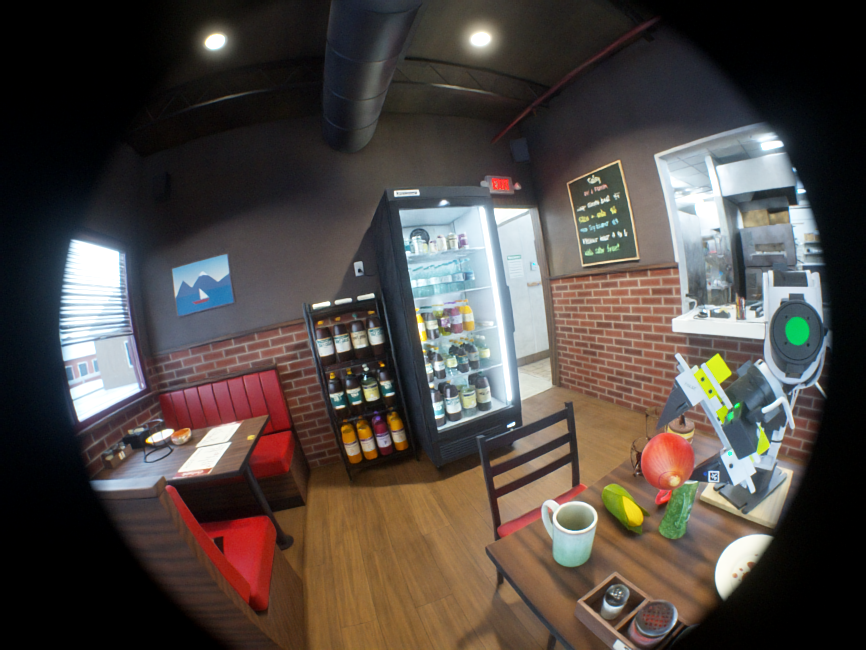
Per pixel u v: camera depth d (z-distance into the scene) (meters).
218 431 1.345
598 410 2.441
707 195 5.446
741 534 0.294
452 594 0.972
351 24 0.674
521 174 2.811
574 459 1.001
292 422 2.110
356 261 2.273
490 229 1.873
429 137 2.400
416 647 0.704
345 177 2.163
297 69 1.278
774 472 0.355
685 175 4.184
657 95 1.294
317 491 1.881
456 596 0.958
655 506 0.493
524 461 0.935
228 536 0.843
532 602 0.363
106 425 0.913
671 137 1.362
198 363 1.813
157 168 1.463
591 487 0.636
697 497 0.457
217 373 1.883
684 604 0.234
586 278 2.535
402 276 1.676
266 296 2.020
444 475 1.959
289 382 2.124
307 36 1.066
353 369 2.319
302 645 0.639
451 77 1.834
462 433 1.918
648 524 0.452
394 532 1.430
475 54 1.558
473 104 2.285
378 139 2.226
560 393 3.026
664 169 1.555
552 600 0.356
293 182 2.003
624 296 2.174
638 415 2.151
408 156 2.346
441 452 1.865
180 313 1.725
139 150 1.245
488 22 1.209
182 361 1.752
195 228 1.719
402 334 1.921
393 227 1.630
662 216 1.669
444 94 2.074
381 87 1.154
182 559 0.407
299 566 1.146
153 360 1.634
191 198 1.665
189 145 1.564
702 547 0.327
